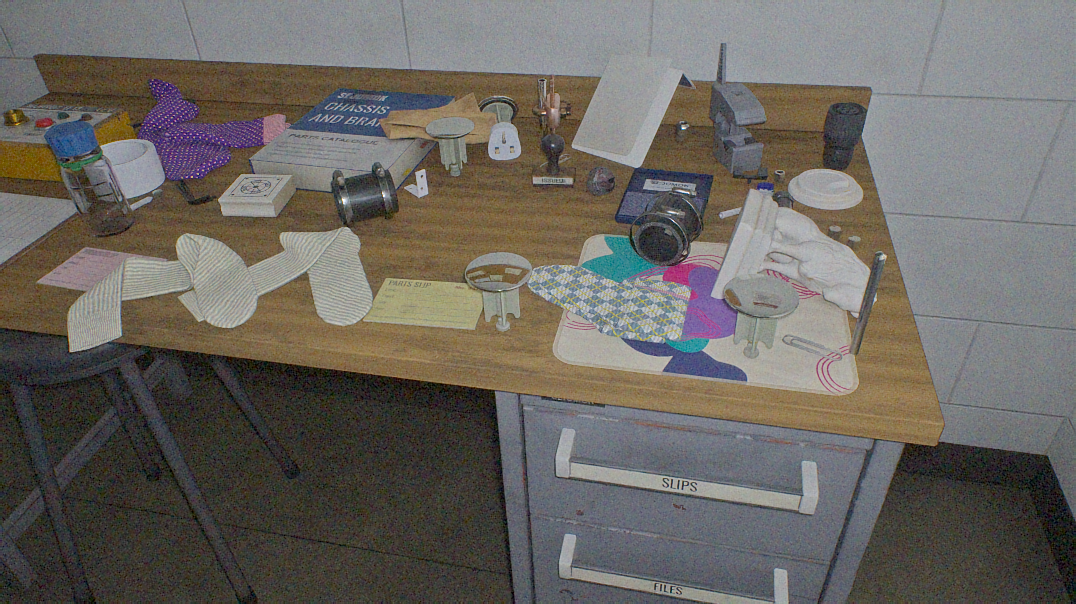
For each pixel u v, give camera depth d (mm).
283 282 897
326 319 835
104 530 1556
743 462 807
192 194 1087
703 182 1059
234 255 941
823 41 1123
